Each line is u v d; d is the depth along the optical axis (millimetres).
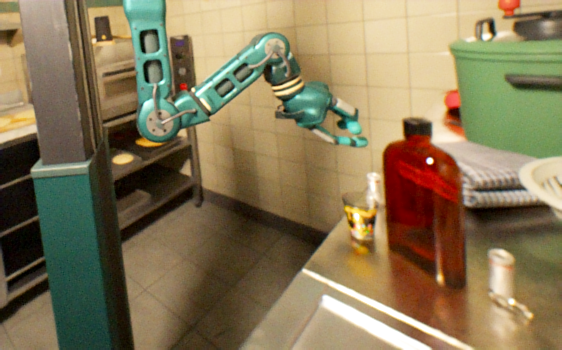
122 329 714
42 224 594
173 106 635
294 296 438
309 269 480
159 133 633
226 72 634
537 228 505
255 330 398
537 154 640
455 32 1237
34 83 585
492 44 674
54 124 589
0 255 1450
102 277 597
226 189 2199
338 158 1624
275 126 1859
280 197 1899
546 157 631
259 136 1947
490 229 515
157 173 2442
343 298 426
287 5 1708
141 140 2218
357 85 1514
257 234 1923
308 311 414
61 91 582
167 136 636
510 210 553
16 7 2180
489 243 487
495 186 546
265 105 1888
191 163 2259
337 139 642
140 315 1474
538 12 678
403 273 453
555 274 423
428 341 360
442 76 1283
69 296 604
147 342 1343
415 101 1359
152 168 2541
